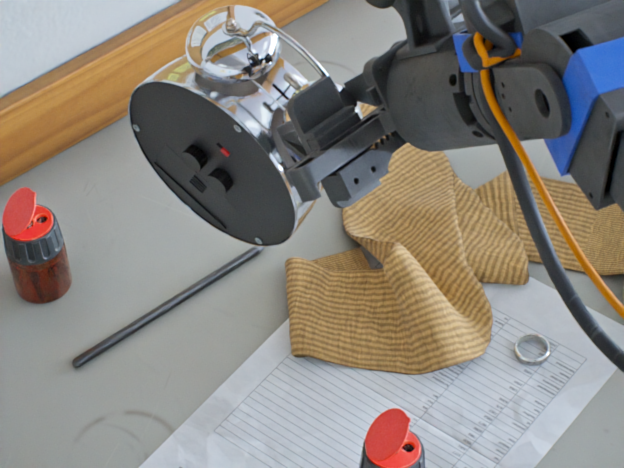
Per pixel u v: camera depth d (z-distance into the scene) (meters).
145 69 1.389
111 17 1.356
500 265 1.257
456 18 0.898
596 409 1.191
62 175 1.365
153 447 1.187
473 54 0.759
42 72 1.341
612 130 0.690
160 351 1.243
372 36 1.456
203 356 1.238
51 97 1.339
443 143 0.850
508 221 1.292
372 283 1.260
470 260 1.263
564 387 1.204
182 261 1.299
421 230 1.288
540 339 1.227
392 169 1.341
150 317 1.256
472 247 1.272
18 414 1.212
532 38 0.730
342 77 1.425
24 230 1.237
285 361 1.231
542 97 0.733
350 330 1.236
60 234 1.257
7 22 1.290
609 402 1.194
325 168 0.840
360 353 1.225
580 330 1.237
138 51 1.372
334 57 1.441
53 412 1.211
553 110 0.718
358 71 1.429
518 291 1.263
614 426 1.181
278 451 1.180
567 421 1.185
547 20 0.759
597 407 1.192
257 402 1.208
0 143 1.332
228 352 1.239
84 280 1.291
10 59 1.313
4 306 1.278
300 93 0.859
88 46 1.357
